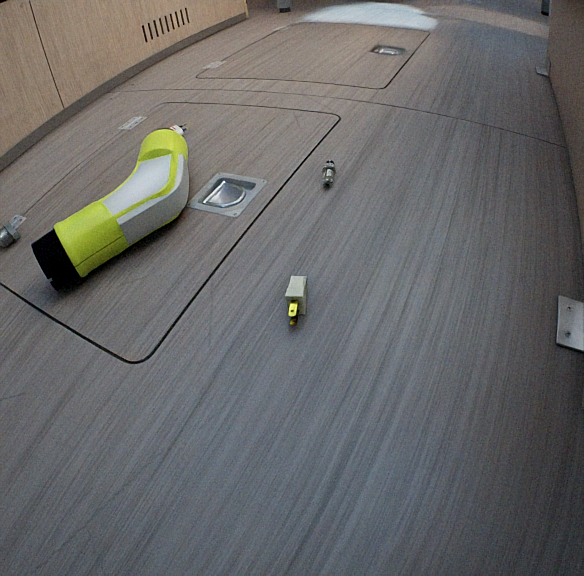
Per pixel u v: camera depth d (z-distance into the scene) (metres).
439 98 0.664
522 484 0.244
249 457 0.290
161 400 0.328
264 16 1.304
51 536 0.244
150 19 0.932
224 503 0.266
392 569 0.221
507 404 0.290
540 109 0.633
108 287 0.426
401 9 1.270
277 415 0.312
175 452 0.296
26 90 0.693
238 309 0.387
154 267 0.438
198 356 0.356
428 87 0.701
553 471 0.244
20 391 0.342
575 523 0.211
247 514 0.259
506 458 0.261
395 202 0.469
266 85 0.762
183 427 0.310
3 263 0.485
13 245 0.510
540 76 0.762
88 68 0.825
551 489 0.235
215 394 0.329
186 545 0.244
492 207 0.449
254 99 0.717
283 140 0.593
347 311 0.372
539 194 0.460
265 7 1.457
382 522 0.246
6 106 0.662
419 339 0.343
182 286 0.414
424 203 0.463
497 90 0.691
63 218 0.533
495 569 0.205
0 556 0.224
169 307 0.397
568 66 0.536
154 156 0.491
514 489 0.243
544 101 0.659
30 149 0.753
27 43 0.641
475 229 0.427
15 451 0.296
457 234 0.424
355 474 0.273
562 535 0.208
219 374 0.341
